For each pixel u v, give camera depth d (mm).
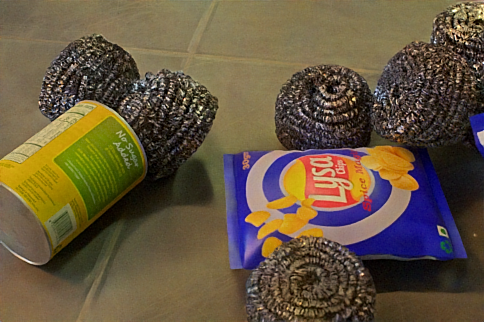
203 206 651
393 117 631
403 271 599
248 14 851
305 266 526
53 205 572
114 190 613
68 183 581
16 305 584
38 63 796
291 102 670
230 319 571
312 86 674
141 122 629
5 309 581
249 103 745
